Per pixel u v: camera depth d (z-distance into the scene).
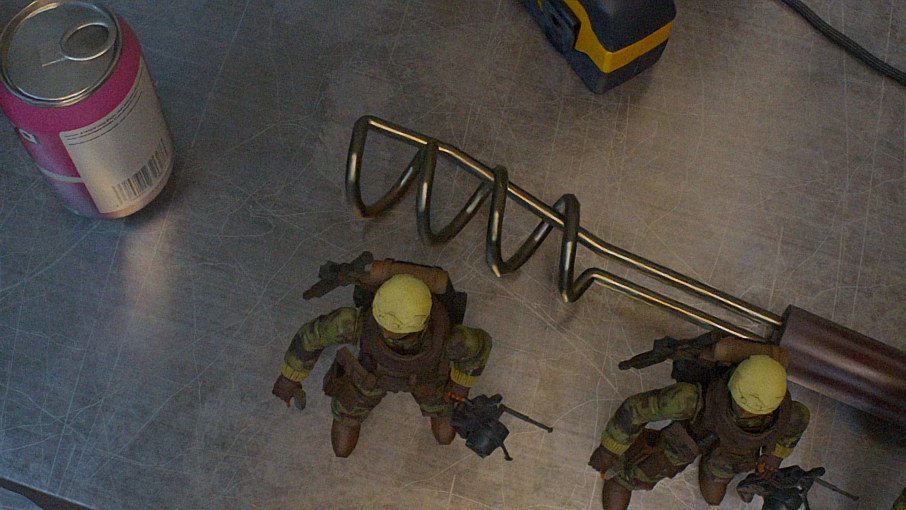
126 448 0.552
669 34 0.647
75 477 0.545
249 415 0.560
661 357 0.457
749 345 0.436
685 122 0.627
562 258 0.550
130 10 0.644
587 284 0.568
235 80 0.628
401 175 0.603
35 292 0.580
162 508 0.542
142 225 0.595
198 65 0.631
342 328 0.444
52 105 0.490
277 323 0.578
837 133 0.628
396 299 0.417
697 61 0.641
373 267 0.443
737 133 0.625
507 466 0.555
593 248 0.569
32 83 0.496
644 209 0.607
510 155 0.616
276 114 0.621
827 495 0.553
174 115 0.619
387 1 0.650
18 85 0.496
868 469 0.558
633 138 0.622
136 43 0.517
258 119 0.620
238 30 0.640
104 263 0.587
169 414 0.559
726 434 0.428
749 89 0.636
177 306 0.580
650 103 0.630
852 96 0.637
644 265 0.567
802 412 0.436
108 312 0.577
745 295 0.591
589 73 0.617
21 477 0.544
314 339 0.457
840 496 0.553
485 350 0.467
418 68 0.634
